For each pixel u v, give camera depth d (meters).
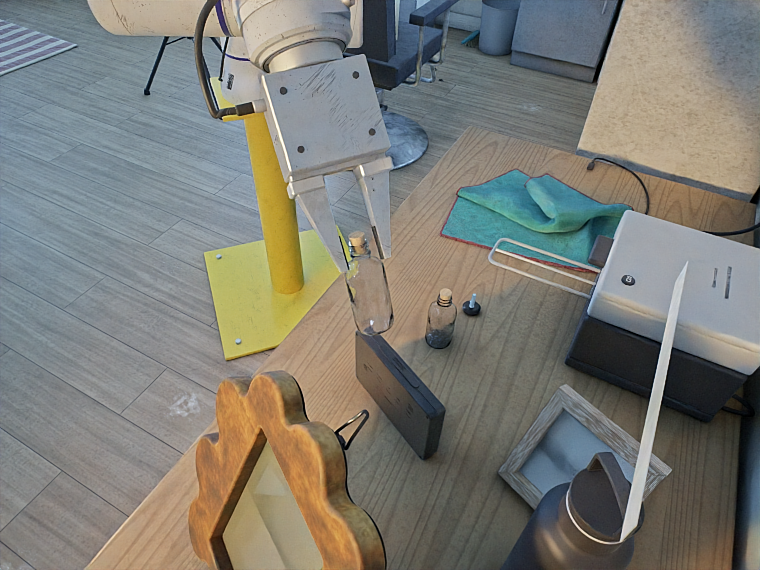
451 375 0.733
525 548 0.441
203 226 2.106
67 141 2.537
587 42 2.931
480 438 0.666
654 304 0.622
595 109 1.126
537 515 0.416
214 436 0.518
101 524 1.296
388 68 2.053
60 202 2.199
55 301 1.809
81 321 1.749
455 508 0.604
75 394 1.553
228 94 1.304
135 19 0.557
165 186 2.293
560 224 0.920
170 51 3.305
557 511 0.405
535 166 1.108
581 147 1.193
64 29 3.526
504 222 0.966
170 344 1.689
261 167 1.476
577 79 3.125
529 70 3.203
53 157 2.437
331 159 0.453
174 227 2.099
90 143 2.528
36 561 1.234
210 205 2.204
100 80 3.002
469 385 0.722
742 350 0.592
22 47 3.292
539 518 0.412
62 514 1.311
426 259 0.899
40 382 1.580
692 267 0.668
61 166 2.386
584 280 0.751
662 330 0.627
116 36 3.458
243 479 0.475
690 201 1.031
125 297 1.828
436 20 3.702
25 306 1.791
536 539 0.414
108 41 3.398
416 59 2.164
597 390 0.720
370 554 0.336
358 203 2.232
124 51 3.292
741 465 0.681
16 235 2.047
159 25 0.566
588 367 0.723
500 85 3.051
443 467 0.638
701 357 0.625
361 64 0.457
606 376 0.717
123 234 2.063
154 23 0.563
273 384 0.418
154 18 0.557
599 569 0.383
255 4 0.428
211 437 0.516
